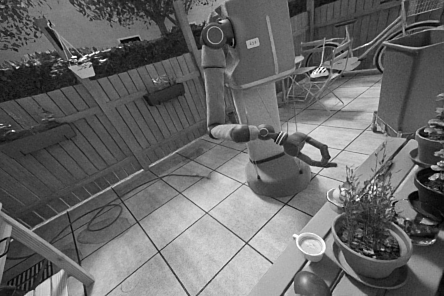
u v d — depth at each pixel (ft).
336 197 2.038
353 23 11.747
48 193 7.047
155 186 7.461
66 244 6.072
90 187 7.735
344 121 8.092
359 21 11.524
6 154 5.753
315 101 10.558
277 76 4.086
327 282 1.641
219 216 5.427
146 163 8.549
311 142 2.514
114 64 11.970
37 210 7.016
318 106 9.933
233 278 4.023
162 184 7.458
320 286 1.456
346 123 7.926
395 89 5.394
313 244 1.788
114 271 4.868
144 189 7.474
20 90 10.108
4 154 6.211
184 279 4.255
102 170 7.717
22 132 6.202
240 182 6.425
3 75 9.725
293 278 1.722
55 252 4.147
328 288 1.478
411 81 4.862
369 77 11.429
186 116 9.370
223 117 4.096
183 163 8.428
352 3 11.364
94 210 7.114
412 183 2.237
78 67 5.659
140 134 8.300
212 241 4.827
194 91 9.284
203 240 4.915
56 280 4.258
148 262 4.813
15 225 3.673
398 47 5.027
